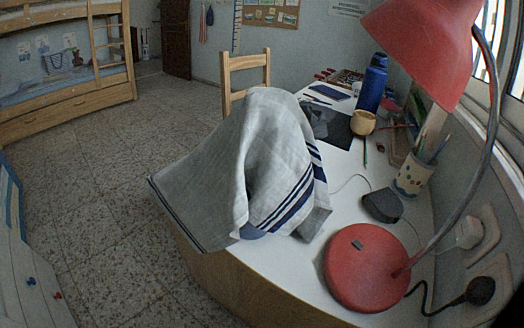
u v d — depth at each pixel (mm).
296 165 170
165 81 3292
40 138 1483
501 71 156
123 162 1393
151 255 780
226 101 963
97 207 974
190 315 535
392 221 258
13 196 654
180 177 285
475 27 73
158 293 606
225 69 906
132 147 1580
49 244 640
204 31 2831
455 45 79
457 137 281
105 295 524
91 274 594
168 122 2020
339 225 281
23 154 1210
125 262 711
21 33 1534
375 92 606
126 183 1204
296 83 2216
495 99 68
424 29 92
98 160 1367
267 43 2287
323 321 177
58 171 1159
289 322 252
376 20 126
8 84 1328
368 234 236
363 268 184
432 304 106
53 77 1739
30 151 1274
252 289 280
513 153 98
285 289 190
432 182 337
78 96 1849
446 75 89
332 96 849
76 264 610
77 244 713
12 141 1266
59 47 2084
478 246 90
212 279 440
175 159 1498
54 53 2050
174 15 3046
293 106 176
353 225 260
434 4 87
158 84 3135
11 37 1426
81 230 799
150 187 379
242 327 500
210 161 241
